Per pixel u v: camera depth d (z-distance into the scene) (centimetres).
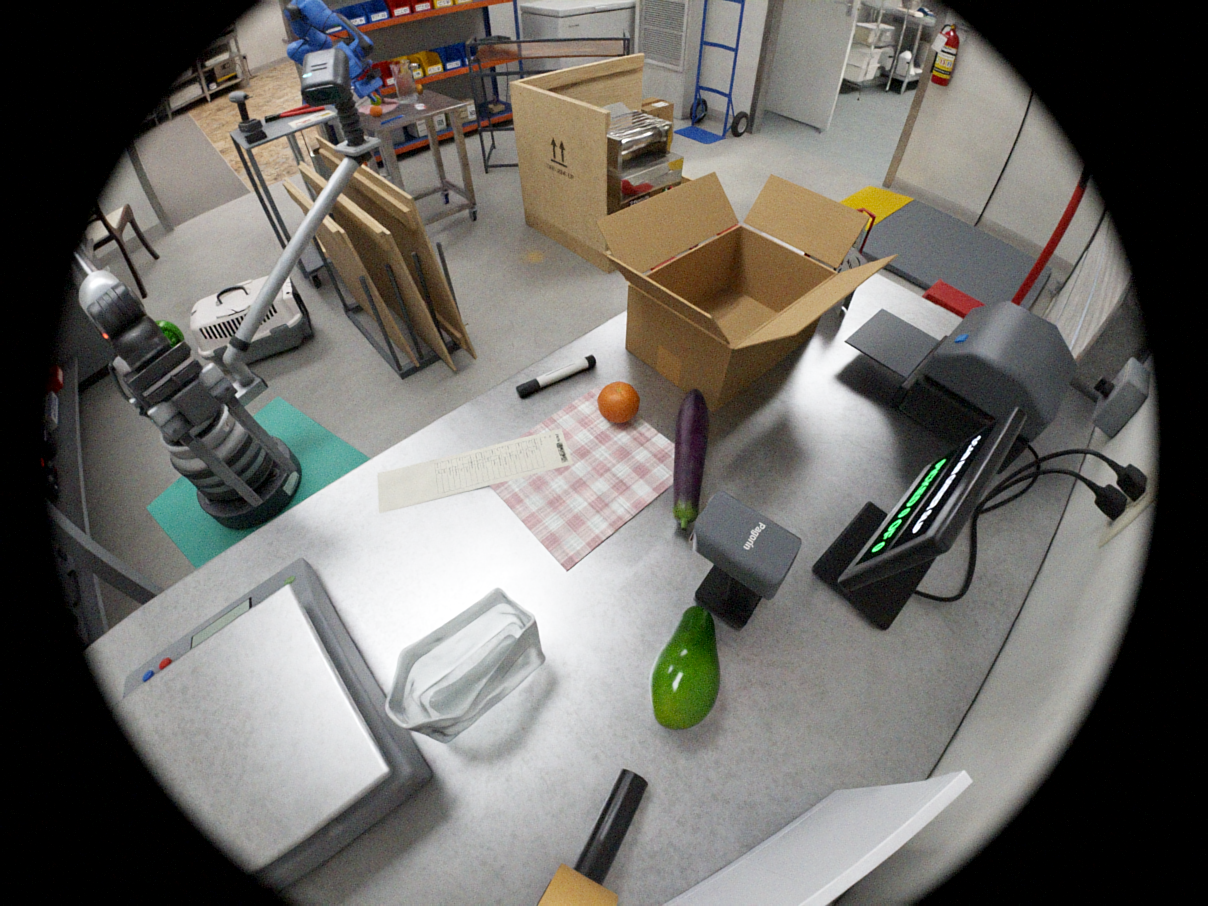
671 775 45.3
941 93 262.4
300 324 207.8
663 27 359.4
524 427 72.5
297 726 38.0
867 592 55.2
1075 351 105.4
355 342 221.0
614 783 43.2
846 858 25.6
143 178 267.4
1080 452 45.8
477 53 287.4
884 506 63.7
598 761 46.1
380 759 36.9
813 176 331.3
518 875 39.9
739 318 87.4
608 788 44.6
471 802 43.7
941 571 57.8
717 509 46.7
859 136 389.2
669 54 367.0
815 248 76.4
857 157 358.1
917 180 306.1
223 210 316.9
